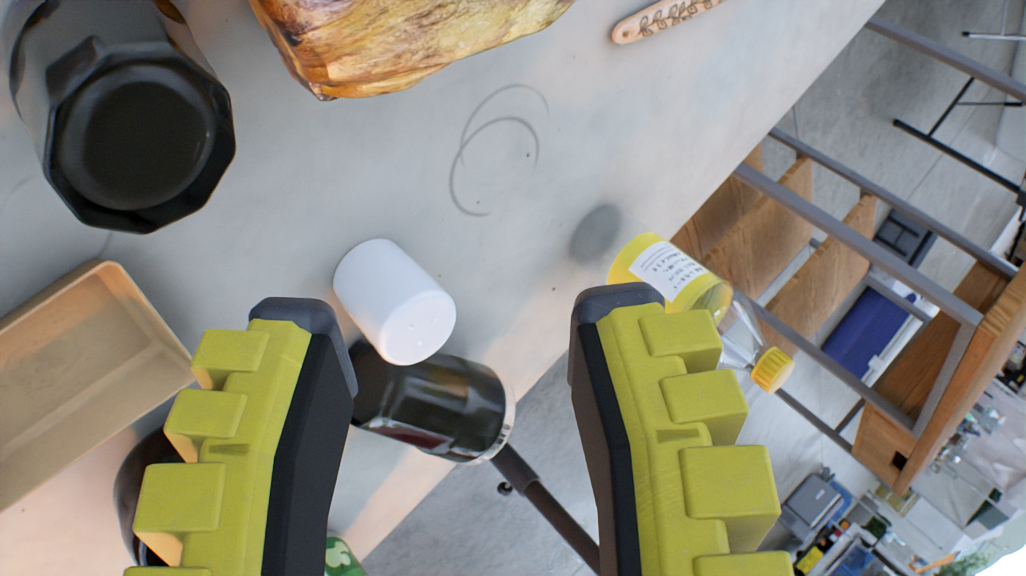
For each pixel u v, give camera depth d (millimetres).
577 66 486
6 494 350
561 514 1516
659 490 79
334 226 435
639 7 489
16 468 357
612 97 528
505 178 507
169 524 76
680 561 73
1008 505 8870
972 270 1515
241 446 84
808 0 619
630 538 77
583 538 1471
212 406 87
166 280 378
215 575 72
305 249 431
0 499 349
